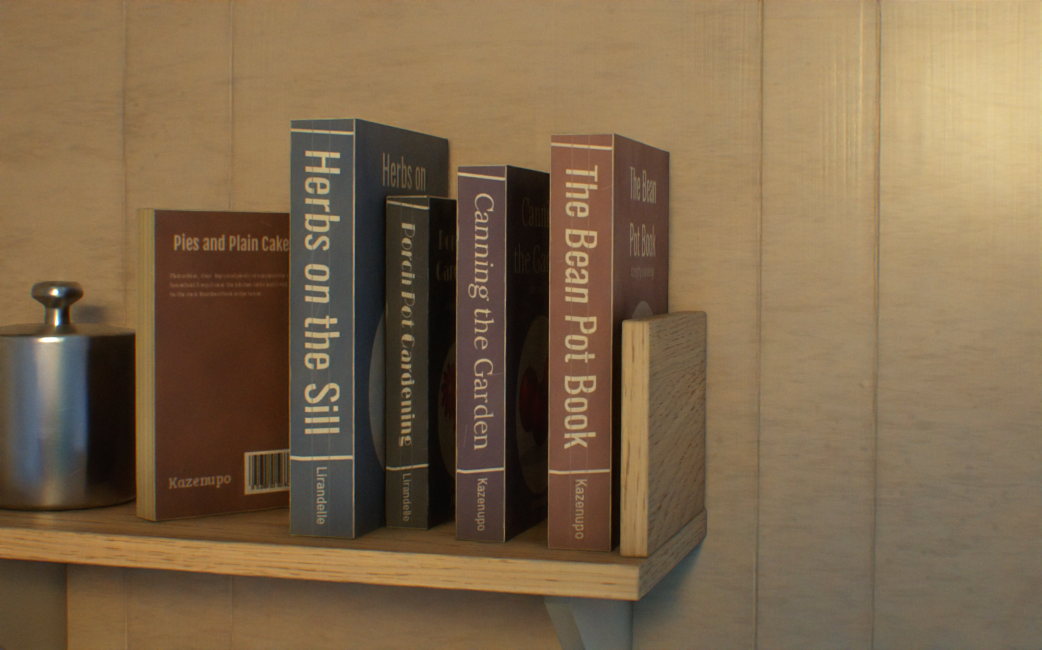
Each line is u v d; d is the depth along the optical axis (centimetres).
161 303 91.8
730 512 98.8
